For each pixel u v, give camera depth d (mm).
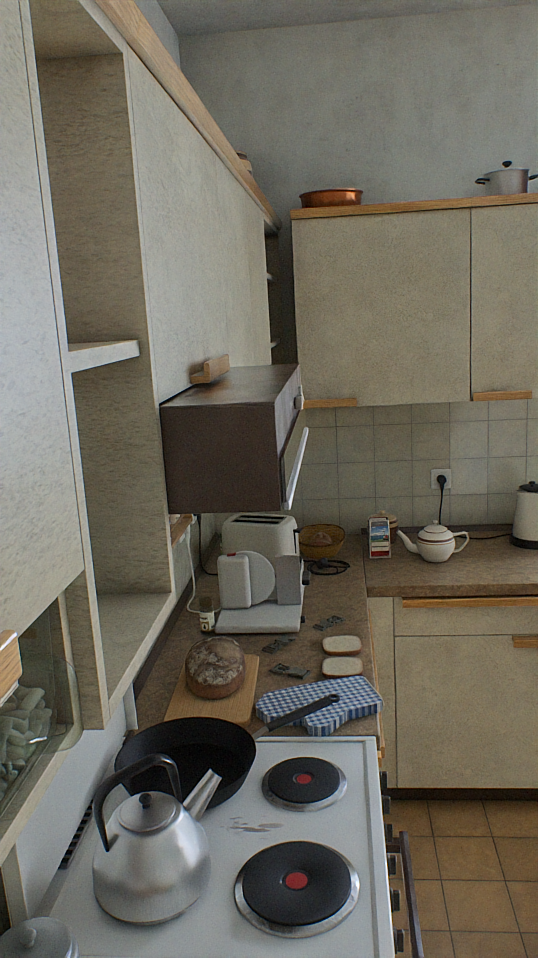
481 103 2692
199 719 1627
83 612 634
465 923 2201
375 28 2667
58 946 989
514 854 2462
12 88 514
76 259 847
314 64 2710
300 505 3082
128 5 760
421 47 2668
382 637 2554
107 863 1169
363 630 2162
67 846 1304
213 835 1354
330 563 2741
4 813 530
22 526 506
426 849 2507
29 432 522
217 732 1611
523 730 2584
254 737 1552
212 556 2894
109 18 747
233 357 1536
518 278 2502
